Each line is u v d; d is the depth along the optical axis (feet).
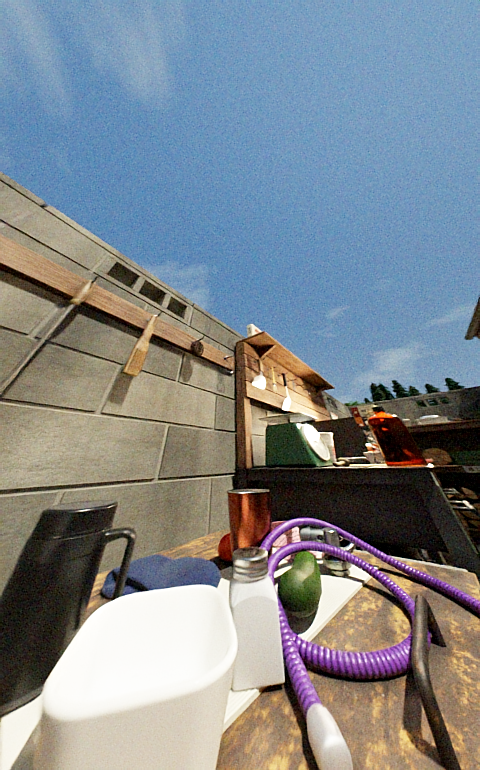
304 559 1.021
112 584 1.024
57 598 0.633
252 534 1.115
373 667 0.581
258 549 0.791
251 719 0.494
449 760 0.408
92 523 0.767
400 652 0.614
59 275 1.815
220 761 0.426
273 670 0.570
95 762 0.333
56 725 0.346
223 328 3.896
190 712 0.373
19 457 1.214
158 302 3.004
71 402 1.531
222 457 2.441
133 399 1.911
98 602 0.938
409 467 1.566
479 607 0.794
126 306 2.240
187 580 0.993
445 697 0.529
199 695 0.384
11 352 1.394
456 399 8.199
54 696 0.374
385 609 0.845
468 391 8.114
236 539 1.126
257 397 3.236
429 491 1.463
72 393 1.561
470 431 7.451
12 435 1.231
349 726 0.476
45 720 0.354
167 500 1.748
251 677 0.558
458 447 7.419
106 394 1.762
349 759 0.401
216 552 1.435
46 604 0.617
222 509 2.125
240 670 0.563
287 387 4.458
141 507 1.579
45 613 0.608
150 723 0.359
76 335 1.771
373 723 0.481
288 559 1.250
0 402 1.264
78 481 1.367
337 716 0.496
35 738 0.462
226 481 2.328
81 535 0.735
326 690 0.552
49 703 0.365
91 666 0.519
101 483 1.468
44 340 1.442
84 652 0.505
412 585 1.001
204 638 0.601
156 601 0.658
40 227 1.954
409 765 0.413
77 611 0.658
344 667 0.586
